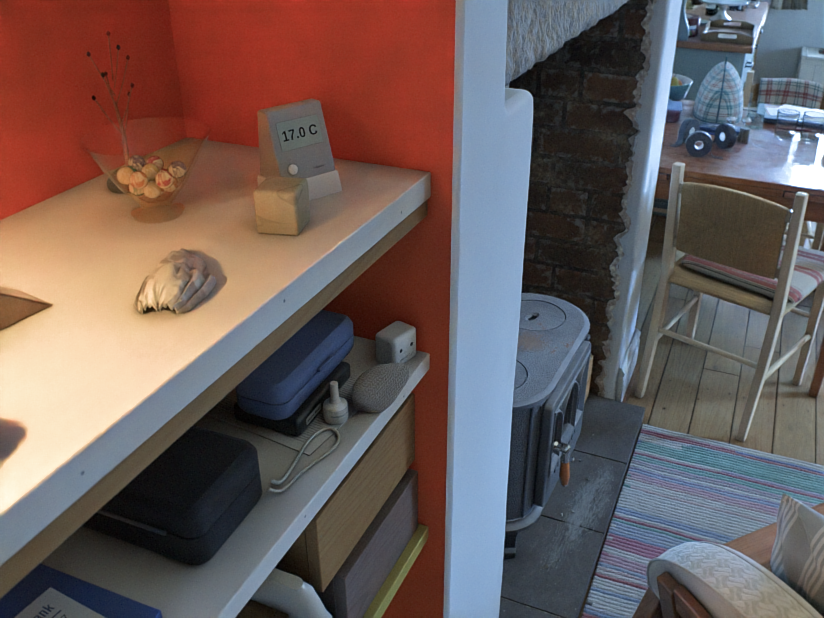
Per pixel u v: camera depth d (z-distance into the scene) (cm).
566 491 223.7
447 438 98.1
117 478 47.0
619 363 256.5
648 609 138.5
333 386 79.4
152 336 53.7
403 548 102.1
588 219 239.1
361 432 80.0
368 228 71.3
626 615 190.0
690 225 236.5
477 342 99.6
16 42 69.7
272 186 67.4
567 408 223.0
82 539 67.1
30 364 50.7
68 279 61.2
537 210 244.8
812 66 549.6
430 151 81.5
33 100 72.7
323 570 81.4
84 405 46.8
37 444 43.6
